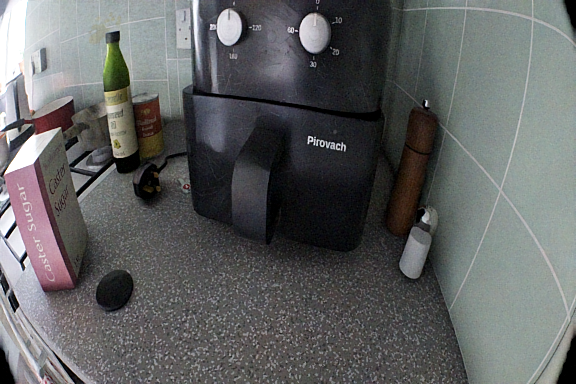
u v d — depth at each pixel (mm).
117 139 432
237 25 227
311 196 295
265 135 265
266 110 268
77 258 268
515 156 176
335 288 305
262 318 267
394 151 567
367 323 267
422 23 413
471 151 260
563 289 86
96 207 376
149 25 615
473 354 201
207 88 275
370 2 211
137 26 618
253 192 226
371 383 212
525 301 138
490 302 192
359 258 347
